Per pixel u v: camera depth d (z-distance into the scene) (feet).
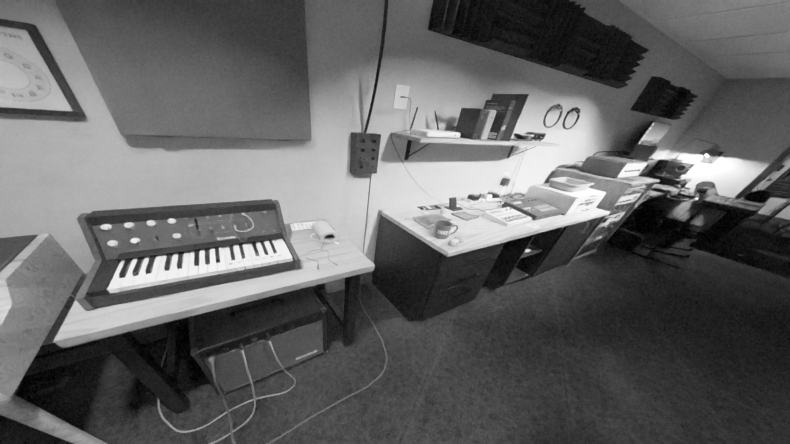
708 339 5.531
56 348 3.585
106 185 2.830
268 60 2.739
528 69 4.751
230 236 3.057
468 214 5.173
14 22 1.957
